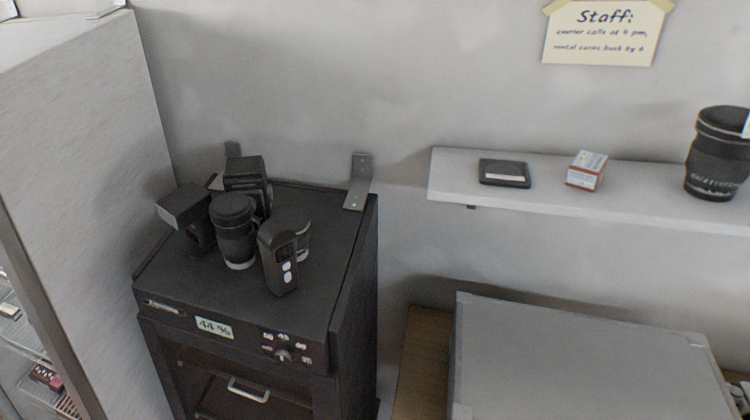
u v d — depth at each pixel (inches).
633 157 29.09
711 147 23.43
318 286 29.99
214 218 30.87
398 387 36.71
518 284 37.53
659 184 26.56
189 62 42.97
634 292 33.08
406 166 37.46
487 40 30.22
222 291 31.19
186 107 45.78
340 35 34.95
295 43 37.03
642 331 29.77
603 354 29.04
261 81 40.25
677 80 26.04
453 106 33.36
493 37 29.95
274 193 40.26
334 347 27.29
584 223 32.61
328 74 36.94
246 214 30.52
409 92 34.46
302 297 29.43
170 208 32.44
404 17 32.10
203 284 32.11
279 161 43.47
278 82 39.49
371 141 37.92
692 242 29.58
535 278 36.53
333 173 41.21
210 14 39.48
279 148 42.75
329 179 41.72
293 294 29.79
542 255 35.33
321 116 39.06
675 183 26.34
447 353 38.45
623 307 34.03
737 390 28.14
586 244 33.24
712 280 29.99
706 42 24.55
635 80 27.11
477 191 29.51
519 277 37.19
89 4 45.40
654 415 25.12
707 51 24.71
